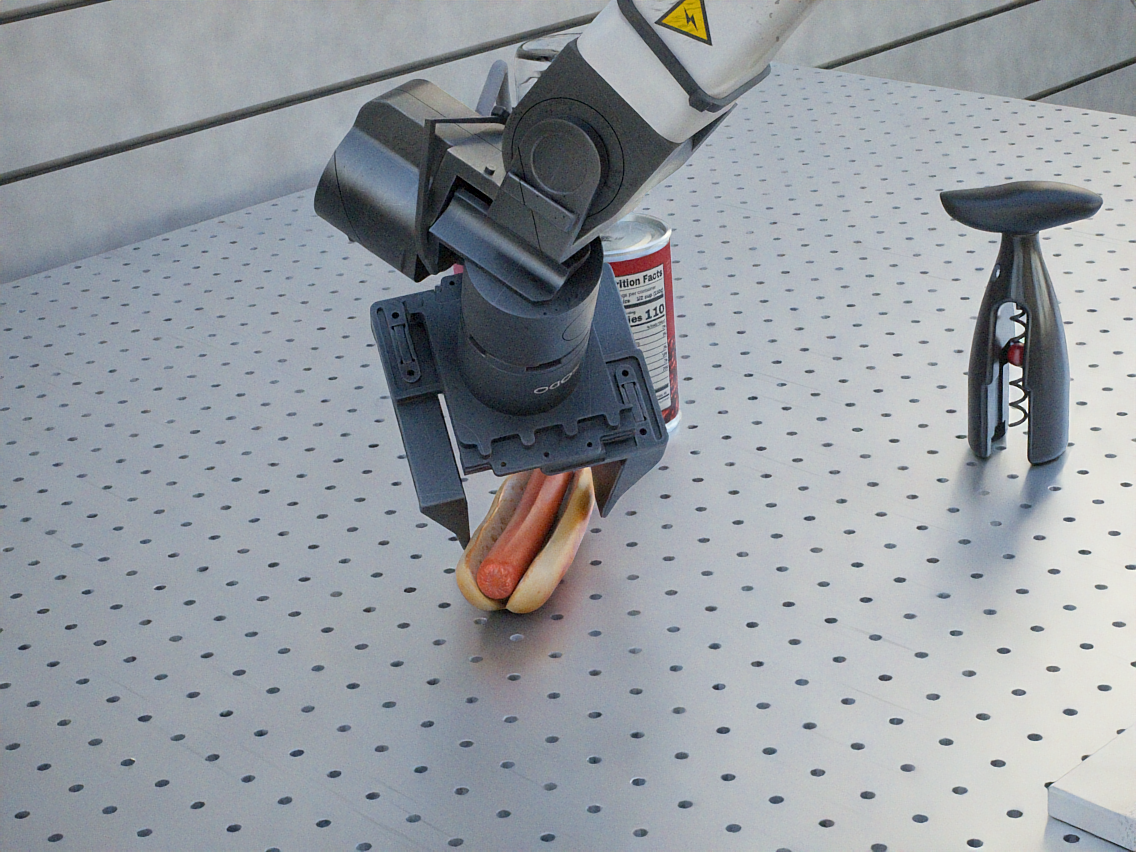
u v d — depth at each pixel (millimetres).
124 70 1609
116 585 1045
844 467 1111
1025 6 2383
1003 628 941
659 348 1148
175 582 1043
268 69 1699
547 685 924
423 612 995
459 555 1048
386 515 1097
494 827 825
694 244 1471
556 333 868
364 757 880
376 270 1469
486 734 890
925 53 2279
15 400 1288
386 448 1179
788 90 1844
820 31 2152
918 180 1572
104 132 1610
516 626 976
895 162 1619
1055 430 1089
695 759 860
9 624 1015
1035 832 796
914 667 915
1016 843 791
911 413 1171
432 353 962
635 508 1083
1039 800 816
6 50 1538
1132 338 1250
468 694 921
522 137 818
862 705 889
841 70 2190
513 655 951
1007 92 2399
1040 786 824
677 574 1012
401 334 973
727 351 1278
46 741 911
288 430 1213
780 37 781
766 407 1193
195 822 844
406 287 1431
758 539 1040
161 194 1658
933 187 1553
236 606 1015
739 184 1596
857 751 857
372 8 1756
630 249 1117
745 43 773
